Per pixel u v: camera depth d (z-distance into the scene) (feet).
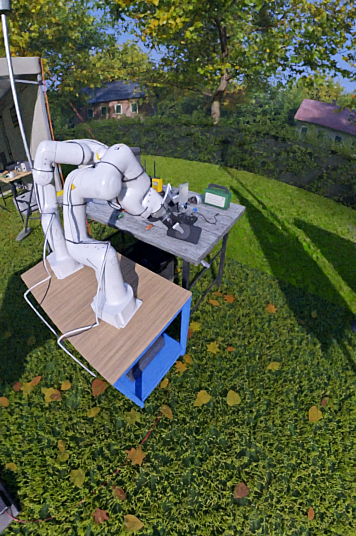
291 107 80.834
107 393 3.073
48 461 1.909
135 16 11.902
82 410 2.745
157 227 2.879
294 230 7.993
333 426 2.436
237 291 5.230
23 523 0.993
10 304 4.343
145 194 2.013
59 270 2.418
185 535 1.298
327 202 11.802
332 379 3.184
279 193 11.846
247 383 3.295
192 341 4.075
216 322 4.434
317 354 3.687
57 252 2.365
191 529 1.384
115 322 1.899
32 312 4.206
